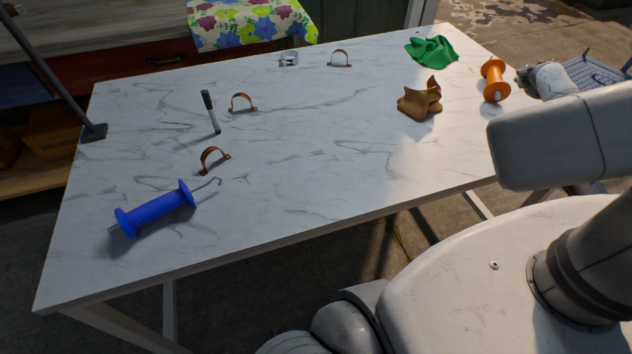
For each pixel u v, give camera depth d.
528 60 2.474
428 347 0.221
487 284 0.251
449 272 0.258
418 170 0.726
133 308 1.247
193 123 0.851
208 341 1.164
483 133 0.808
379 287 0.298
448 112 0.868
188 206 0.667
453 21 2.967
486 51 1.091
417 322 0.232
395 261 1.364
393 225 1.485
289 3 1.130
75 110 0.754
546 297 0.238
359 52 1.099
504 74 0.992
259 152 0.773
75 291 0.548
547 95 0.669
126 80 0.999
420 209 1.544
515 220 0.290
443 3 3.259
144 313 1.233
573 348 0.220
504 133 0.157
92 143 0.803
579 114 0.140
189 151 0.779
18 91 1.049
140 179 0.719
